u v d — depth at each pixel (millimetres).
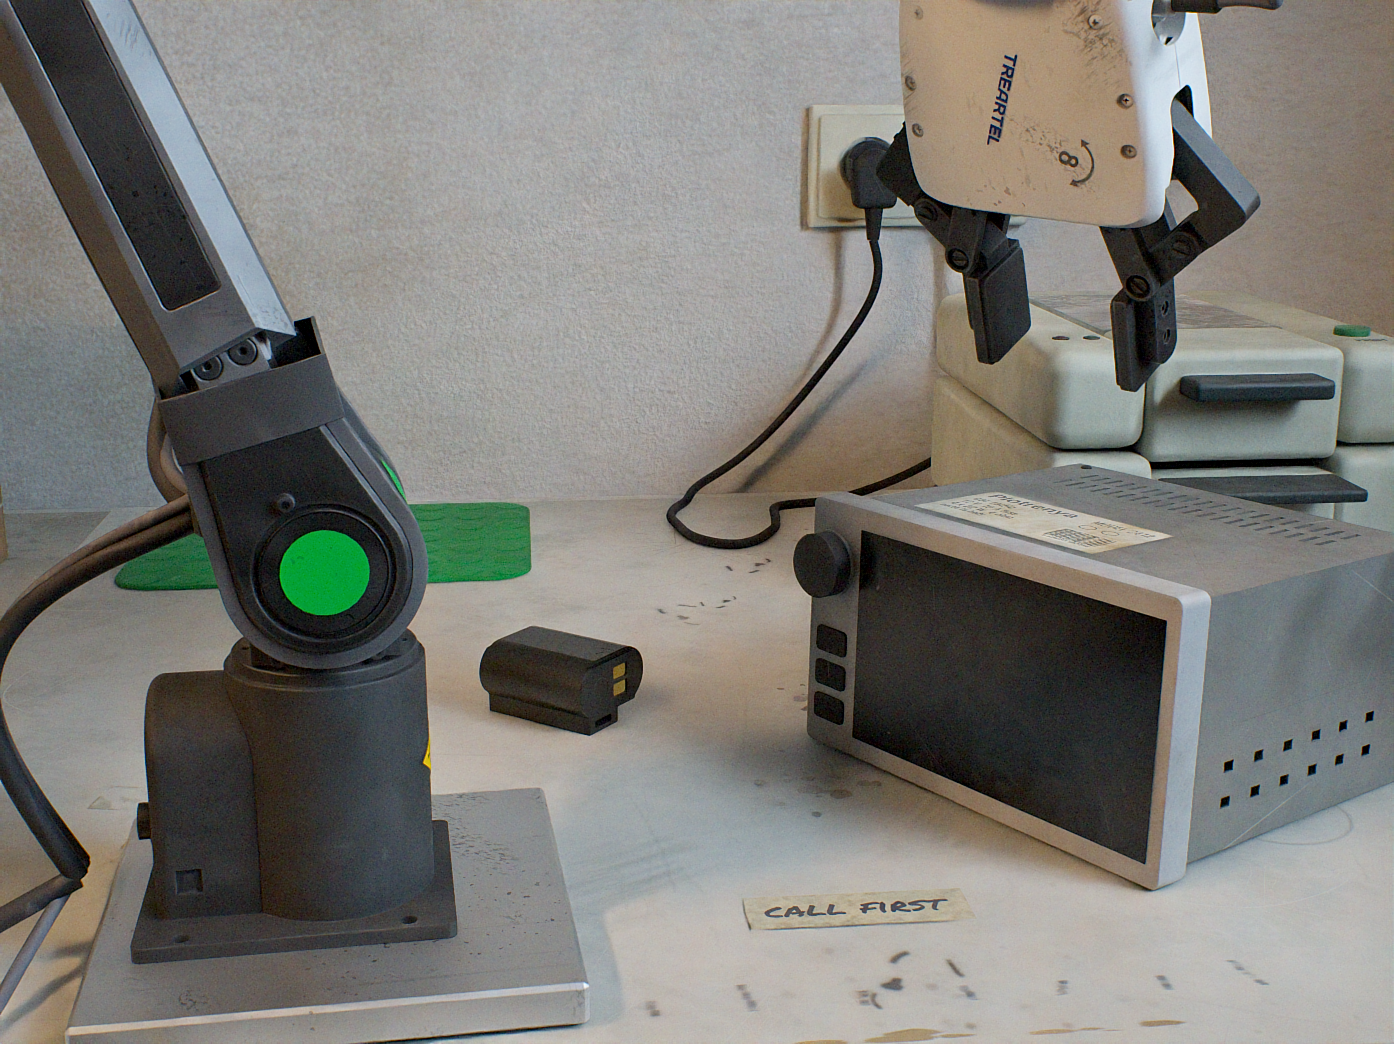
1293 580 630
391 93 1123
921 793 696
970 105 600
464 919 560
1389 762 699
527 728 765
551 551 1046
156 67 489
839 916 593
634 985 550
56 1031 523
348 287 1151
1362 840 653
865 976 555
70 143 481
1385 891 613
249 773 541
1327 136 1191
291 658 516
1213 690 612
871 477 1219
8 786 546
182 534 537
